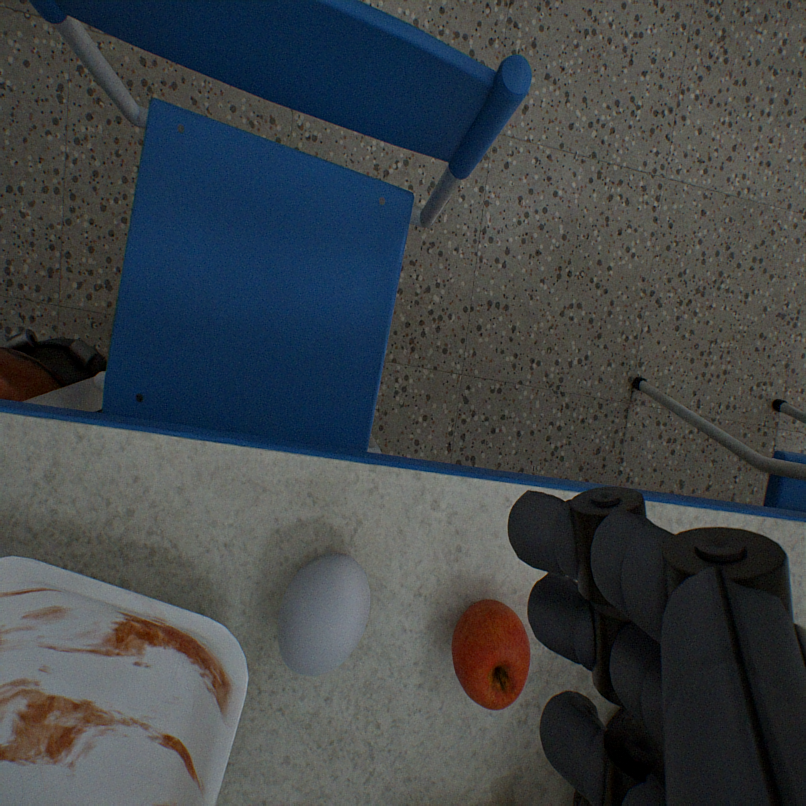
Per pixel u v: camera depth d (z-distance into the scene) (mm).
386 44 341
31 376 725
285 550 399
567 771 89
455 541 419
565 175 1048
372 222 634
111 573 381
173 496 381
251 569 397
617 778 80
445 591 423
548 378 1094
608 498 79
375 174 992
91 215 926
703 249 1113
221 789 415
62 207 917
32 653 372
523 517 88
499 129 389
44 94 892
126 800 396
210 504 386
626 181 1068
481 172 1022
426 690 432
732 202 1110
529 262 1058
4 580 335
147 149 585
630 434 1139
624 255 1087
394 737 432
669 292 1113
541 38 1008
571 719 91
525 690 446
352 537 406
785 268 1148
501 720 446
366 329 649
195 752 385
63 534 373
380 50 348
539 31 1005
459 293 1044
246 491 389
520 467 1109
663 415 1146
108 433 369
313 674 359
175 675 390
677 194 1089
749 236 1125
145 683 387
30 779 383
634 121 1056
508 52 1001
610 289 1091
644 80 1048
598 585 74
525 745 453
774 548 56
